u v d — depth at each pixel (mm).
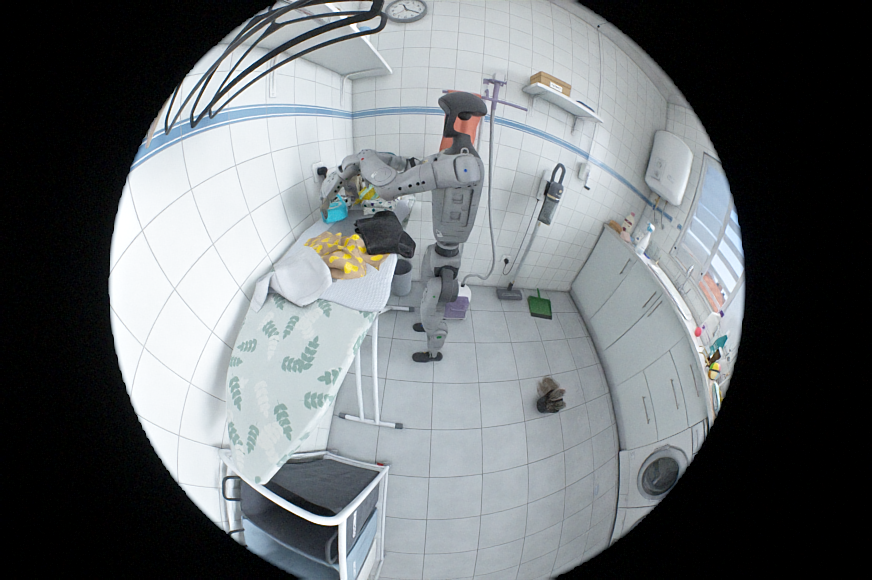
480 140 698
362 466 555
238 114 133
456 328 1325
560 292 1657
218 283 242
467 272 1562
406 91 622
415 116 740
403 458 680
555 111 573
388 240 452
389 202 631
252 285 368
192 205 125
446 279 651
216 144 123
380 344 1197
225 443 129
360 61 334
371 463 636
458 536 284
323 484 247
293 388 205
